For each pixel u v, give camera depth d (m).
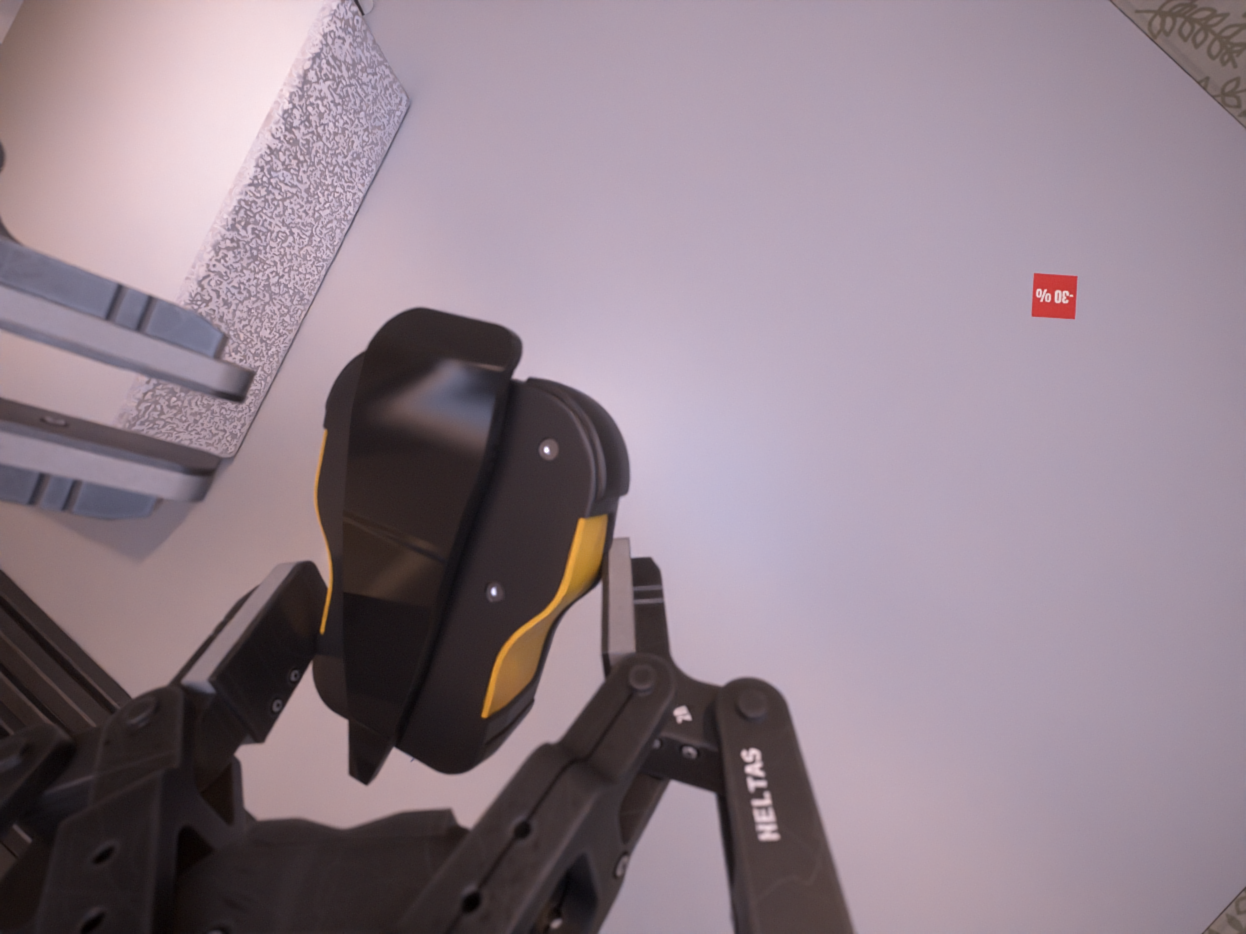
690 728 0.089
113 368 0.352
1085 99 0.473
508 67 0.473
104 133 0.354
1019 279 0.471
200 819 0.084
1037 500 0.468
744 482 0.468
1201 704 0.466
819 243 0.471
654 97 0.473
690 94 0.473
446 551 0.105
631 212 0.471
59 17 0.355
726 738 0.082
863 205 0.472
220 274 0.368
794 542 0.467
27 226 0.353
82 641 0.465
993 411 0.469
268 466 0.467
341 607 0.129
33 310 0.081
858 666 0.466
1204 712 0.466
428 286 0.470
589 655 0.465
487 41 0.473
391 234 0.471
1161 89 0.473
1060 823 0.464
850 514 0.468
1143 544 0.468
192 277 0.353
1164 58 0.474
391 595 0.112
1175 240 0.472
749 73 0.473
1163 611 0.467
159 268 0.353
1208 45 0.451
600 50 0.473
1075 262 0.471
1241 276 0.471
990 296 0.471
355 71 0.397
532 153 0.472
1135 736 0.465
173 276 0.353
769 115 0.473
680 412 0.469
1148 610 0.467
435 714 0.120
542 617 0.111
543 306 0.470
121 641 0.465
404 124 0.472
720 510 0.467
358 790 0.463
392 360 0.108
